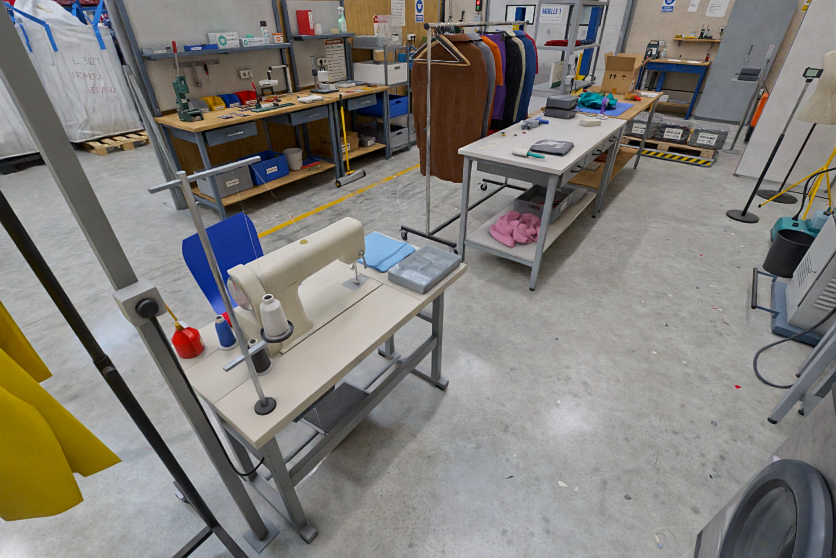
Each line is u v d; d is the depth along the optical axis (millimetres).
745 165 4655
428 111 2658
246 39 3705
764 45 6273
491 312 2603
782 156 4411
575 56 3294
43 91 595
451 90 2716
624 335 2413
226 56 3764
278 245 3356
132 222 3744
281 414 1051
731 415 1925
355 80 4984
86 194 686
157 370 2185
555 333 2431
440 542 1472
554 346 2337
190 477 1678
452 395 2043
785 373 2146
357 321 1367
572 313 2591
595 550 1444
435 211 3910
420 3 5649
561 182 2428
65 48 5052
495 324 2503
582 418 1922
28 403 646
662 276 2948
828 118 3635
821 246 2291
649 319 2537
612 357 2260
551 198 2385
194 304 2682
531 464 1727
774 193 4216
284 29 4170
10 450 616
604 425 1888
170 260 3161
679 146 5190
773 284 2755
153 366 2210
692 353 2281
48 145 622
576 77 7597
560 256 3191
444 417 1932
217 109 3669
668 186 4471
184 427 1883
